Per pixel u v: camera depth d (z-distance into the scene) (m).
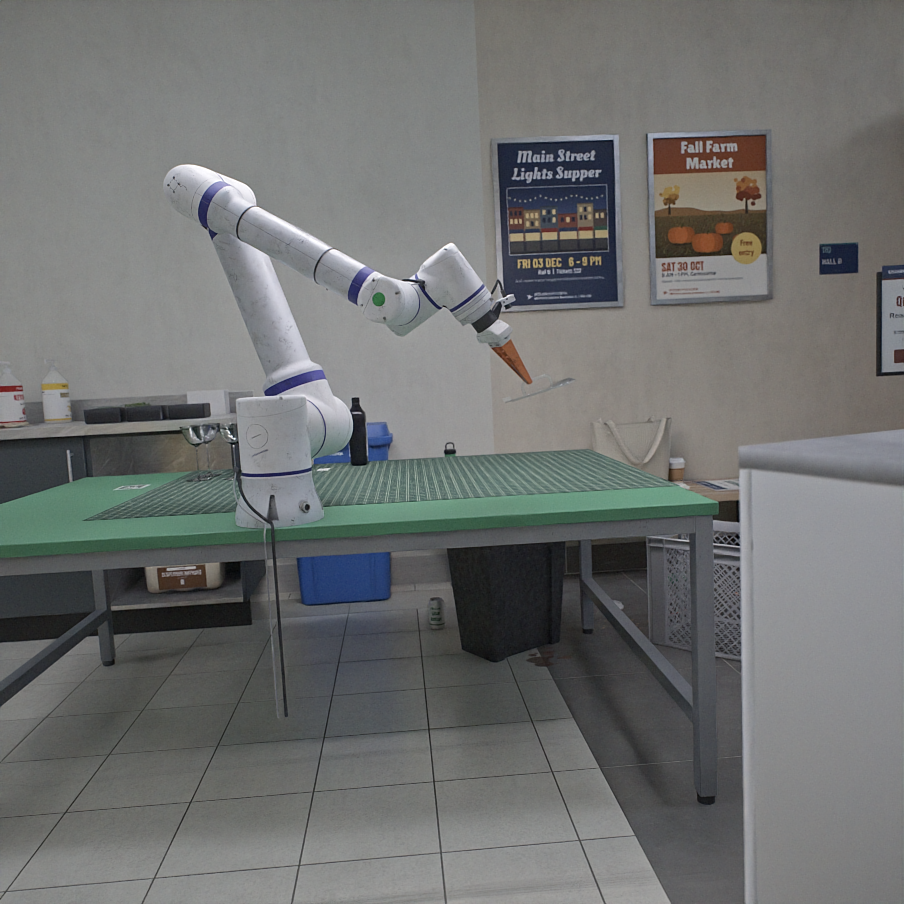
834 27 3.832
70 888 1.666
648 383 3.943
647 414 3.958
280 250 1.775
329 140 3.724
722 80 3.820
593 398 3.932
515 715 2.392
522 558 2.870
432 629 3.245
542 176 3.797
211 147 3.692
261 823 1.875
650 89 3.802
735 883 1.573
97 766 2.203
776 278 3.935
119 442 3.595
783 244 3.920
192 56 3.646
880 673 0.889
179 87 3.656
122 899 1.621
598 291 3.870
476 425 3.906
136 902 1.610
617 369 3.926
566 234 3.832
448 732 2.301
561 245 3.836
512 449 3.930
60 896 1.641
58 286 3.707
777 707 1.037
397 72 3.715
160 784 2.085
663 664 2.150
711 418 3.983
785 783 1.036
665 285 3.889
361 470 2.732
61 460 3.231
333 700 2.574
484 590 2.790
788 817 1.036
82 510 2.143
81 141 3.650
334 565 3.645
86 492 2.526
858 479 0.894
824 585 0.950
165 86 3.651
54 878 1.703
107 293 3.725
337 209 3.758
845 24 3.834
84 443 3.250
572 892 1.571
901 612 0.859
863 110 3.881
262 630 3.343
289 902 1.585
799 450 0.983
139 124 3.660
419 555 3.943
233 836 1.827
